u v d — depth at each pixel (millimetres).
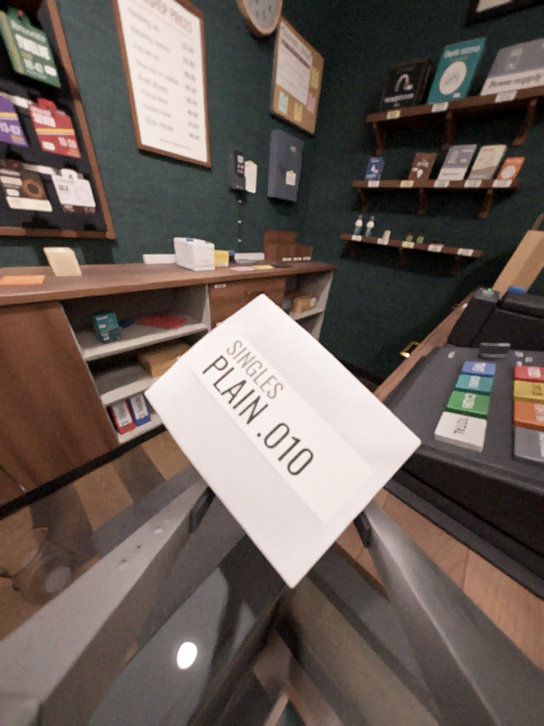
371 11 1350
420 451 207
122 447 1275
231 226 1552
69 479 1136
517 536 177
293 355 108
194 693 127
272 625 412
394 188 1454
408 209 1547
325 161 1776
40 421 901
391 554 70
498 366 336
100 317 989
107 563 61
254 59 1241
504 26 1090
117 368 1316
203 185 1320
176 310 1471
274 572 174
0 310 702
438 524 203
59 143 809
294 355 108
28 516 1003
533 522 167
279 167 1542
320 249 2047
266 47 1258
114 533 975
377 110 1478
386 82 1301
